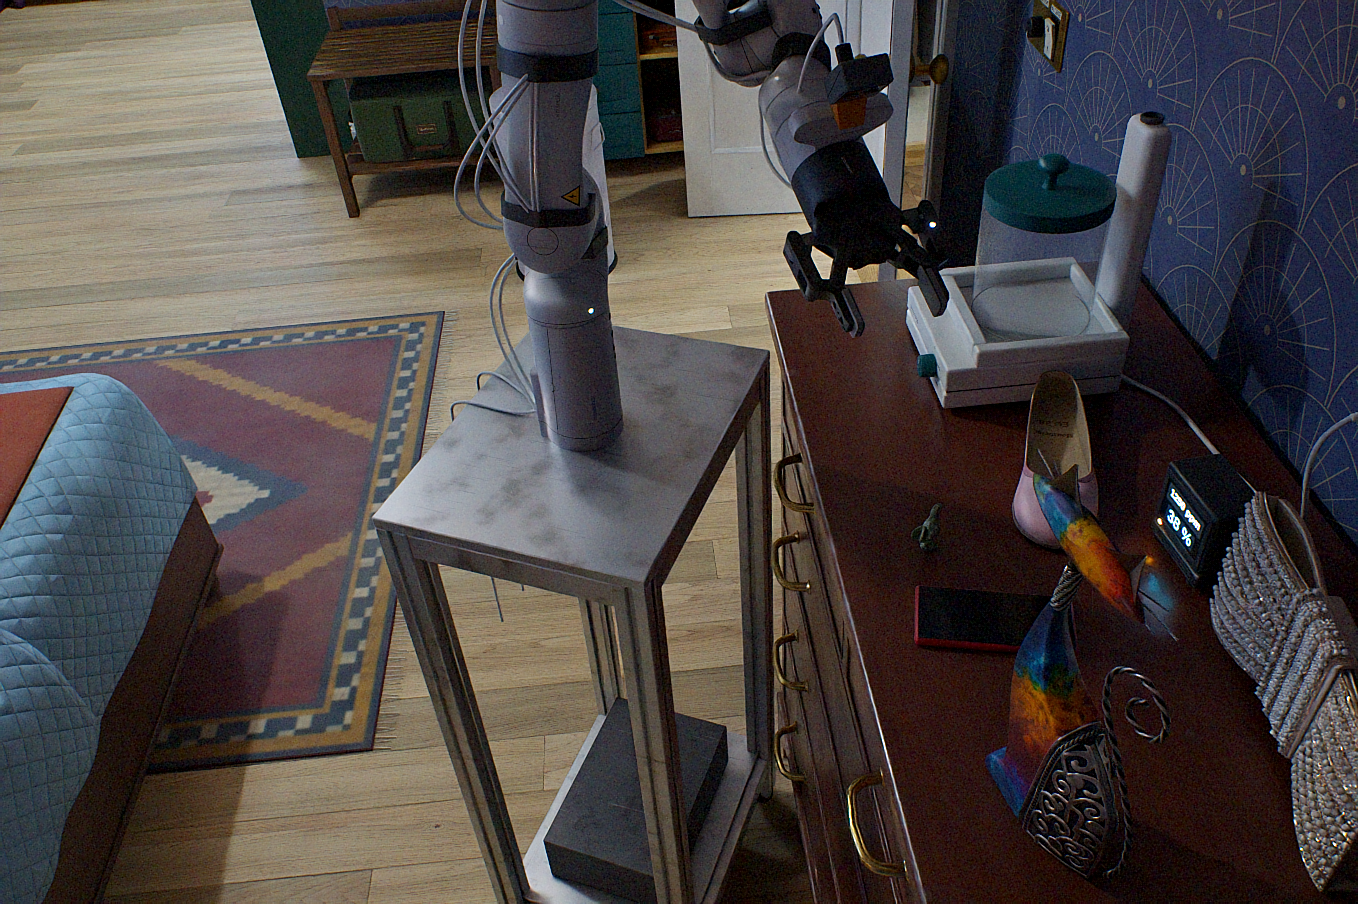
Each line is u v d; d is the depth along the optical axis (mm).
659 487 1242
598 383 1249
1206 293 1382
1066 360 1273
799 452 1498
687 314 3335
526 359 1455
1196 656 1013
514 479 1268
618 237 3729
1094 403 1306
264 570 2586
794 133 935
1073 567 745
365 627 2428
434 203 4007
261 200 4113
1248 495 1035
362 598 2497
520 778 2112
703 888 1759
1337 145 1098
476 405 1383
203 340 3377
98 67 5349
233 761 2177
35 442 1987
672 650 2332
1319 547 1107
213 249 3839
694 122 3576
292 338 3355
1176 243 1446
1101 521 1154
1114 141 1602
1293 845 866
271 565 2597
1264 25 1202
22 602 1752
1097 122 1654
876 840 1168
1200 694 981
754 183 3706
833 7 3334
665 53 3760
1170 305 1479
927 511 1182
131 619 2020
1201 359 1363
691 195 3740
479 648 2369
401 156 3897
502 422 1353
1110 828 808
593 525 1201
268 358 3279
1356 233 1082
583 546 1177
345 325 3394
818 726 1582
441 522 1220
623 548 1171
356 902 1938
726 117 3567
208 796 2124
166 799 2124
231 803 2108
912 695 999
